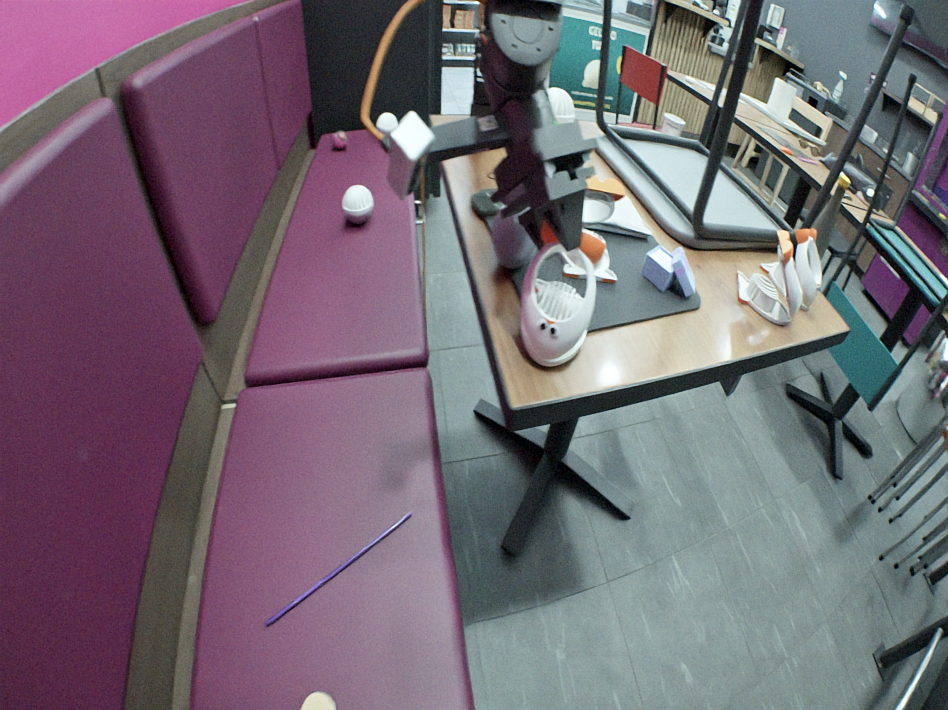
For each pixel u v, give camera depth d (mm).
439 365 1363
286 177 1187
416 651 428
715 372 389
